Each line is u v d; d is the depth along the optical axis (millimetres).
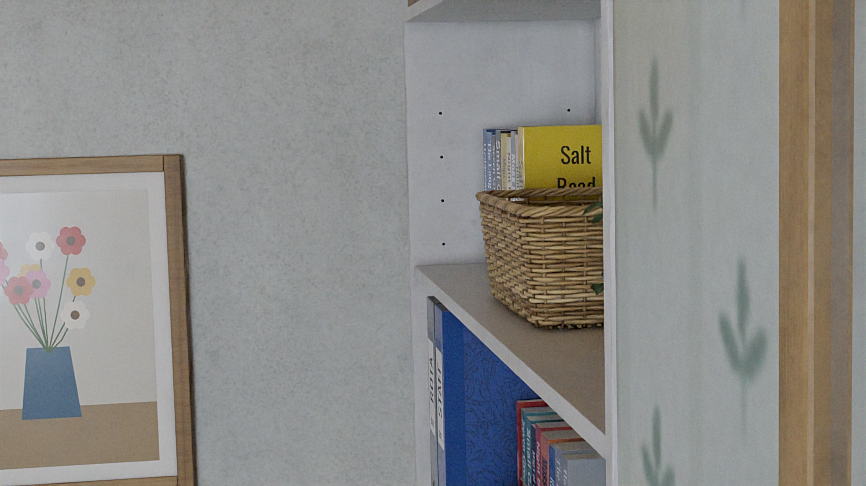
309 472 2027
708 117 664
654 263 762
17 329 1927
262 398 2006
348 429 2030
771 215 590
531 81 1962
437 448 1894
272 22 1955
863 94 481
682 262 713
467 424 1814
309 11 1962
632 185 799
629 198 806
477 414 1815
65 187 1918
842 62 497
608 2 867
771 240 591
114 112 1934
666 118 730
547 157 1660
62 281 1930
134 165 1925
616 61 823
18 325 1927
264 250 1985
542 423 1706
